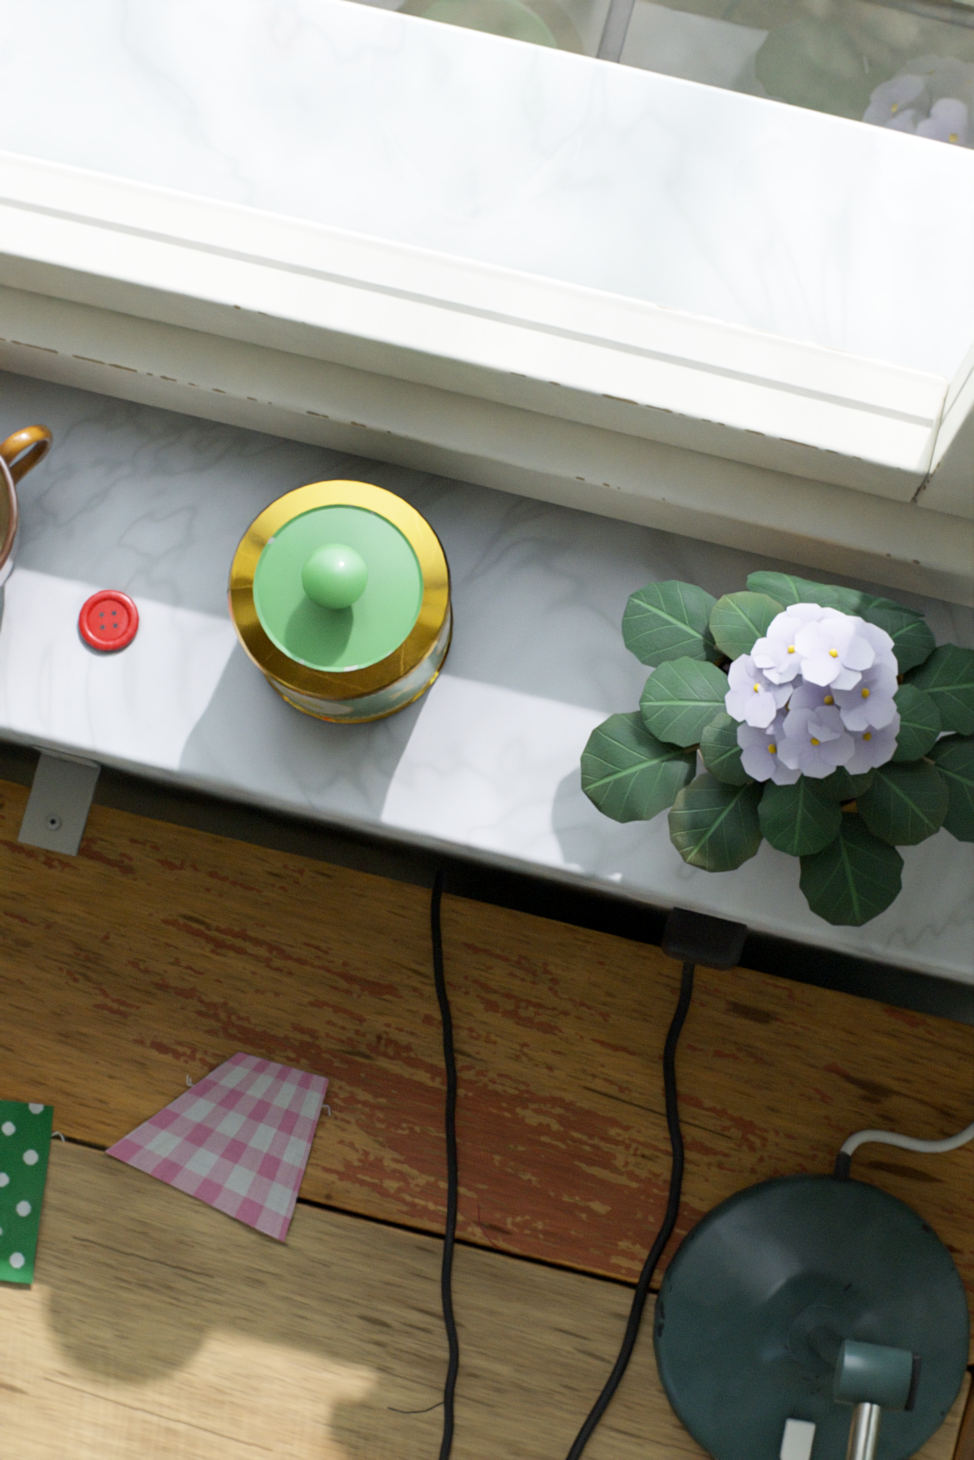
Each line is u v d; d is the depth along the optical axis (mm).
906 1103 1374
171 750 1149
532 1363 1358
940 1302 1341
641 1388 1356
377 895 1391
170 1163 1370
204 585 1159
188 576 1159
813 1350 1294
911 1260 1343
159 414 1169
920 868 1139
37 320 1119
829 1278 1335
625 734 1075
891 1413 1332
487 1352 1359
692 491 1106
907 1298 1339
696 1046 1379
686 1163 1371
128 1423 1356
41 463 1167
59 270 1073
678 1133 1367
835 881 1062
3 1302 1365
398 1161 1373
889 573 1129
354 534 1081
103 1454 1354
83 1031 1383
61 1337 1362
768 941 1444
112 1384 1359
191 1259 1367
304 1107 1373
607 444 1109
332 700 1094
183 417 1169
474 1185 1371
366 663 1075
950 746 1069
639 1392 1355
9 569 1125
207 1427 1355
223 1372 1359
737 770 1052
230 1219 1369
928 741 1056
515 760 1147
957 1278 1346
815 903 1065
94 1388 1359
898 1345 1334
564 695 1151
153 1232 1369
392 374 1104
